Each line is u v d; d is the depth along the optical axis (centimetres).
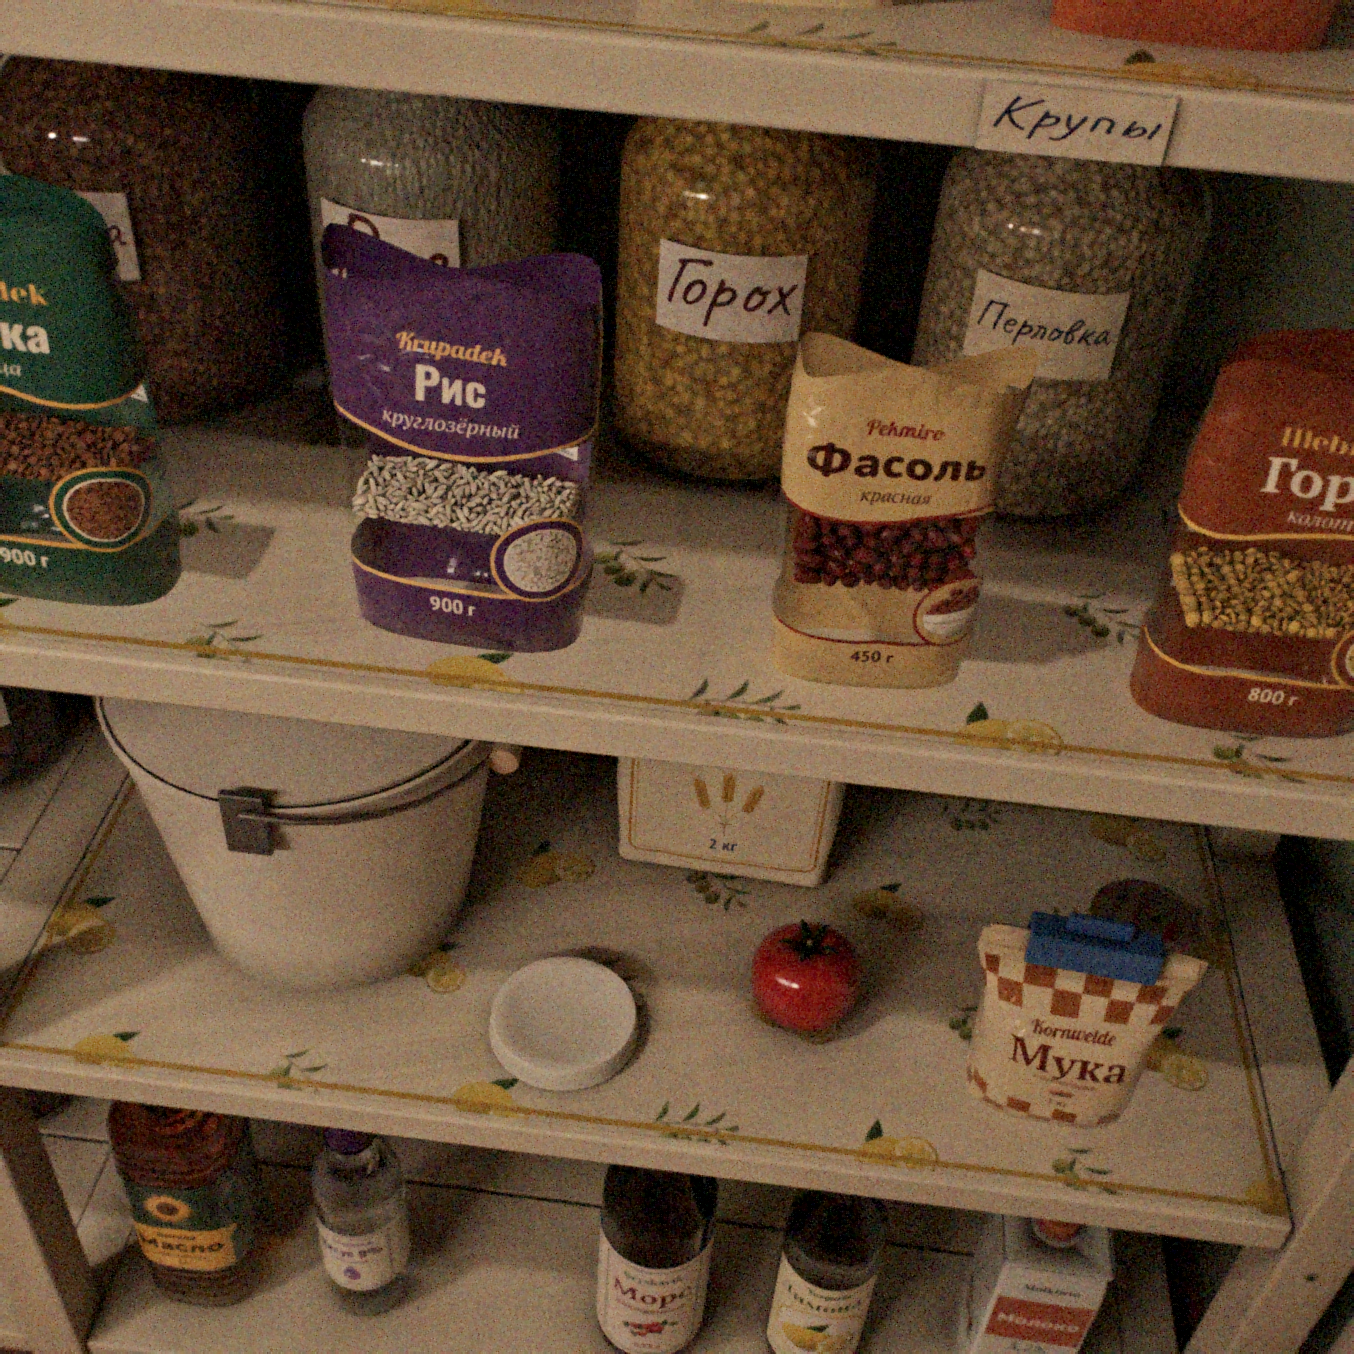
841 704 66.9
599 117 81.9
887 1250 119.0
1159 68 48.1
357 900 86.4
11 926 95.4
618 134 82.4
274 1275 114.6
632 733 66.0
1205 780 64.5
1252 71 48.4
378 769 80.5
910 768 65.5
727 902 100.2
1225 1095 90.8
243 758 80.0
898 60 47.4
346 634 68.6
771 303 72.5
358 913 87.4
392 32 48.1
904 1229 120.4
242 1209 107.2
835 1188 86.8
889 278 85.9
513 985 92.1
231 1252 108.1
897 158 81.5
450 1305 113.6
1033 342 71.8
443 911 93.7
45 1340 109.3
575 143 82.9
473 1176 121.8
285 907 86.0
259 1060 88.9
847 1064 91.0
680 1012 93.2
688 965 96.0
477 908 98.6
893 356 89.0
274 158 85.3
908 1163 86.2
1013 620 72.2
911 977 96.3
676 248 71.6
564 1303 114.2
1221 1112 89.9
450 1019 91.9
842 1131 87.5
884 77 47.4
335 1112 87.4
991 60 47.8
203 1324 111.5
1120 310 70.6
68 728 109.3
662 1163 87.1
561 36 47.7
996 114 47.5
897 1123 88.1
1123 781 64.7
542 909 98.8
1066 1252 98.7
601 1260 106.3
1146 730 66.7
